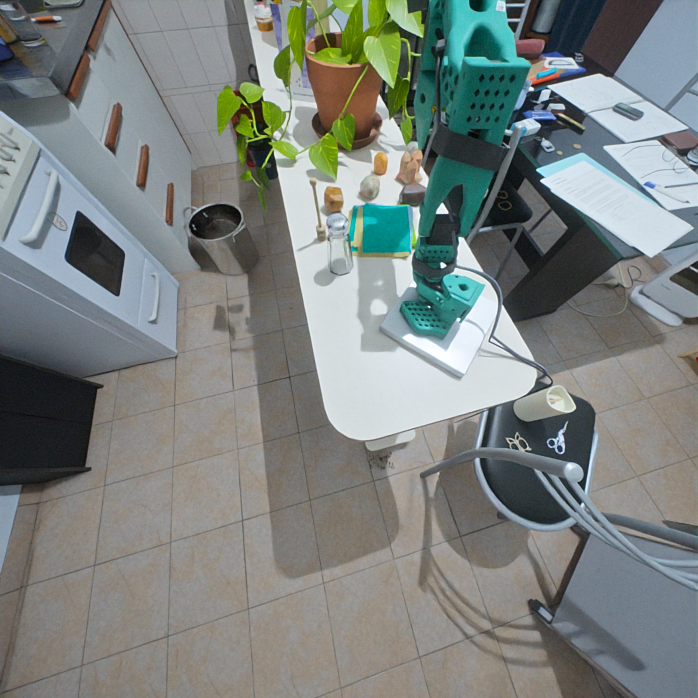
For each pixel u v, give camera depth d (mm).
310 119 645
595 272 1124
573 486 380
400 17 426
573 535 1031
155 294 1277
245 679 861
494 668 874
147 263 1273
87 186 1069
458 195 1176
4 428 871
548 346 1378
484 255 1643
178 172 1599
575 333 1412
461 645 897
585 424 757
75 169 1010
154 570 979
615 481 1111
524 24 1461
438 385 360
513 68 181
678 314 1427
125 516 1050
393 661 880
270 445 1166
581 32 1340
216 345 1372
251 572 978
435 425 1205
